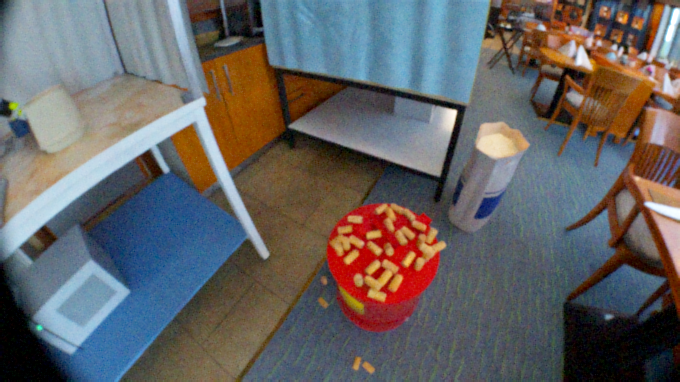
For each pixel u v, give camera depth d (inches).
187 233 36.90
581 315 29.19
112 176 48.37
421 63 41.04
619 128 76.50
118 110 21.62
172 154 47.80
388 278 24.86
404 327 33.59
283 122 75.46
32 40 17.89
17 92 17.09
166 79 27.78
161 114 20.58
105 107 22.51
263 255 41.68
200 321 30.83
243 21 60.32
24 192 9.01
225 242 36.56
